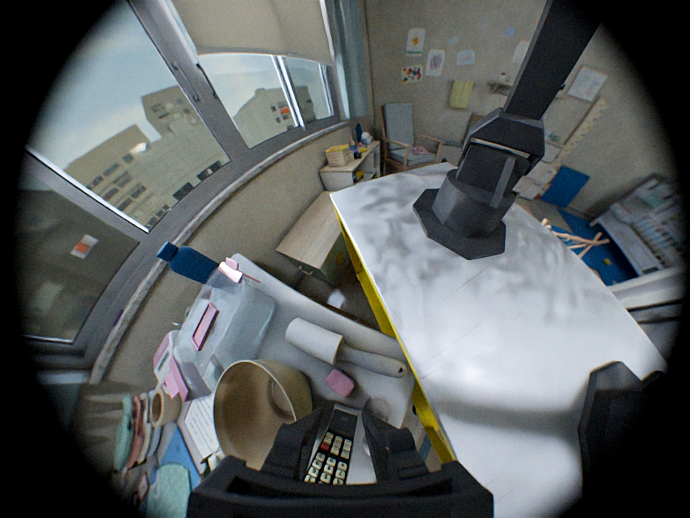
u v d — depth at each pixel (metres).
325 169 0.948
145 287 0.206
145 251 0.242
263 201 0.635
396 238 0.219
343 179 0.941
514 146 0.080
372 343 0.202
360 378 0.171
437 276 0.168
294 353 0.208
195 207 0.376
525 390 0.057
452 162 1.434
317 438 0.116
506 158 0.097
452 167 0.340
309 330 0.193
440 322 0.134
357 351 0.176
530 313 0.099
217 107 0.296
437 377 0.100
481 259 0.164
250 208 0.576
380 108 1.139
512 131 0.071
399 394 0.145
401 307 0.156
